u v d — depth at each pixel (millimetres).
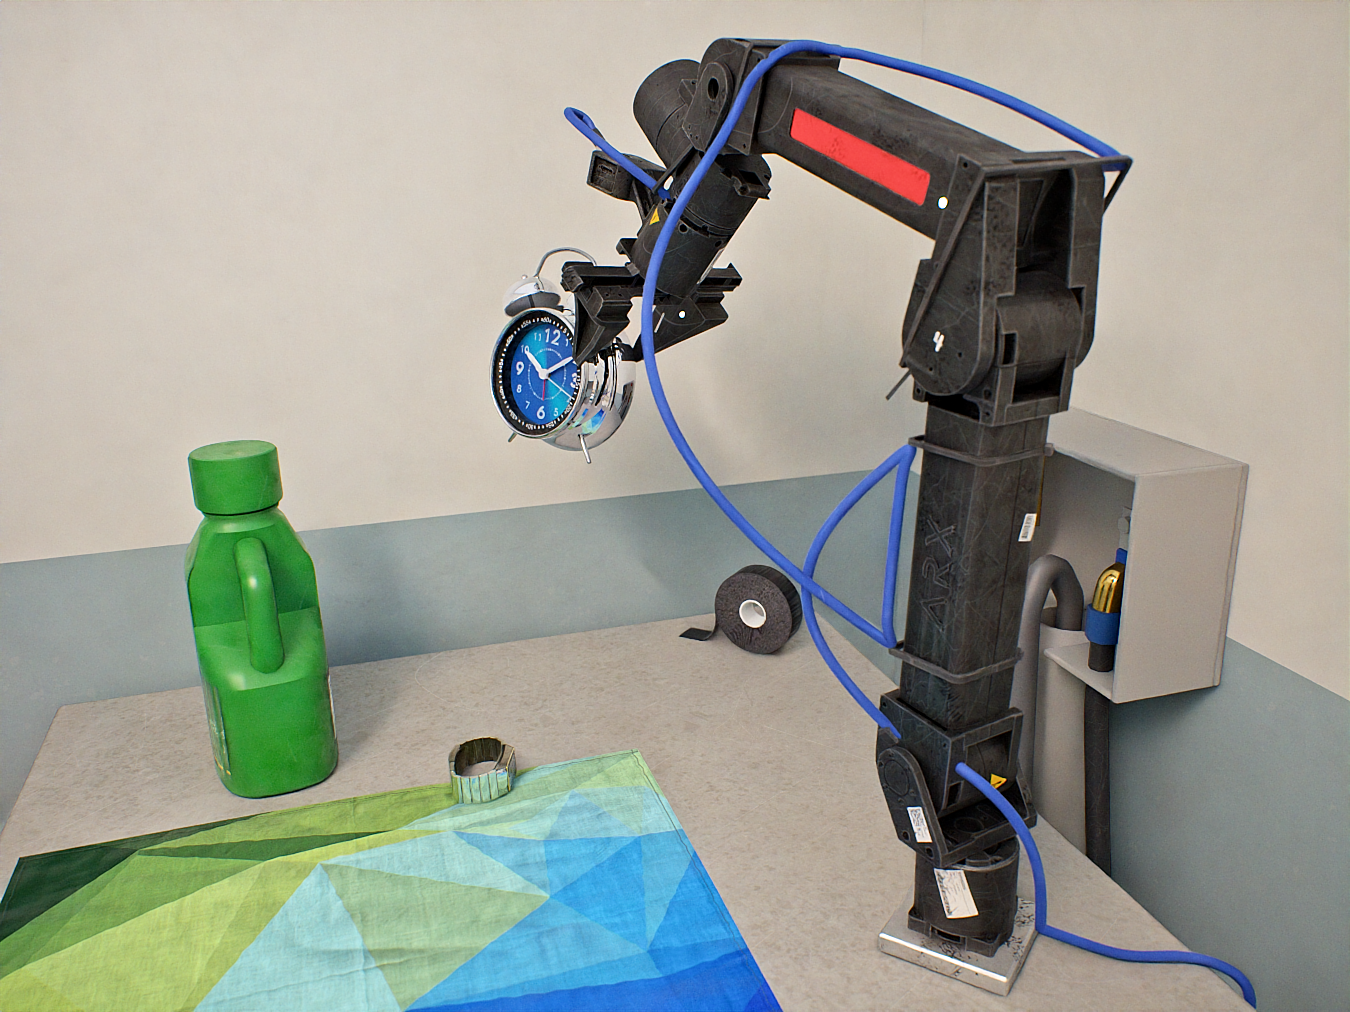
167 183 983
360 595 1137
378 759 942
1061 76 944
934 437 622
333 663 1149
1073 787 953
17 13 918
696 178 671
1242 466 793
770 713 1005
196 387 1036
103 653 1080
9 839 845
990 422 582
